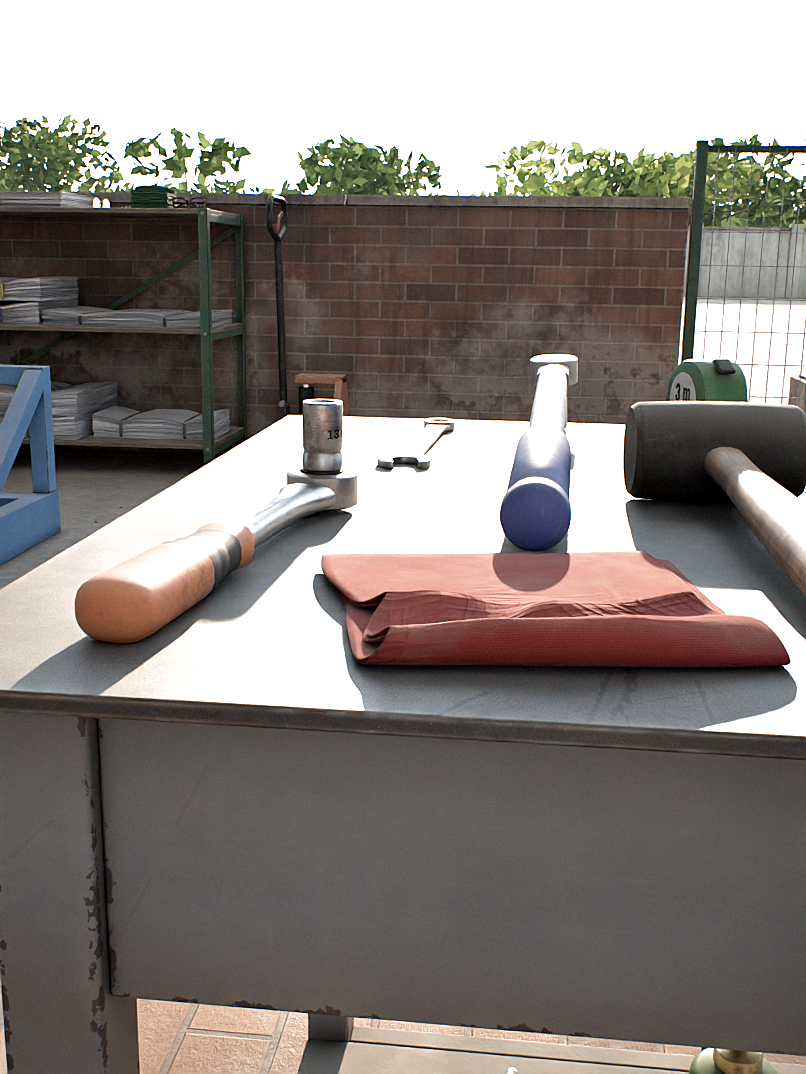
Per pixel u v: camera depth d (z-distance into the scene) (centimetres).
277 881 41.9
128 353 561.9
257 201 537.1
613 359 536.3
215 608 46.4
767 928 40.1
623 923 40.7
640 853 40.0
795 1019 40.8
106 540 57.3
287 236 540.6
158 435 518.9
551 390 82.4
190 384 561.8
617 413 541.7
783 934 40.1
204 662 40.1
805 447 65.6
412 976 42.1
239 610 46.1
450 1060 109.2
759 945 40.3
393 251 536.6
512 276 533.1
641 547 57.6
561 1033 42.0
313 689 37.7
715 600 48.6
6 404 512.3
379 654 39.1
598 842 40.1
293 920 42.2
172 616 43.4
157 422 517.6
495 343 540.8
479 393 546.9
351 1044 111.2
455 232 531.5
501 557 52.9
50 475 394.8
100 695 37.0
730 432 65.8
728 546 58.1
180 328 497.6
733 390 88.2
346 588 47.3
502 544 57.7
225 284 548.9
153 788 41.6
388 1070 107.7
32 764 41.0
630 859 40.1
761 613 46.8
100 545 56.3
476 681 38.7
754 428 65.9
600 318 532.9
